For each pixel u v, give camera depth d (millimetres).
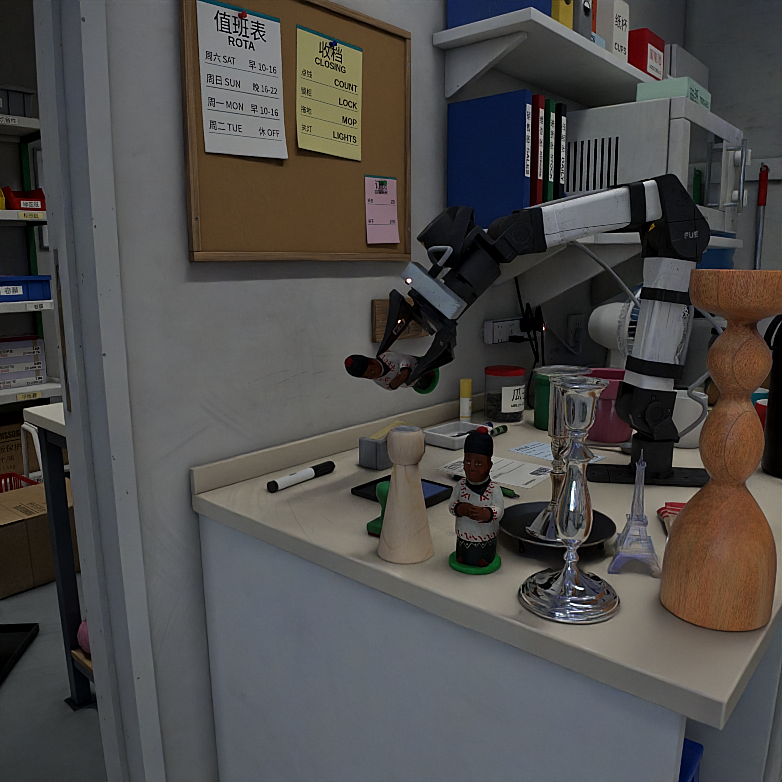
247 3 947
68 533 1636
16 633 2037
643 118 1350
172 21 875
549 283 1559
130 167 859
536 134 1242
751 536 595
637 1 1957
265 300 1053
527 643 622
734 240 1633
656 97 1416
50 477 1586
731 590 594
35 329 3490
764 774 1005
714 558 599
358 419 1249
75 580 1662
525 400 1656
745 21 2149
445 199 1366
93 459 916
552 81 1530
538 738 641
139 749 967
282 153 1024
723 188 1546
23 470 3194
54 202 859
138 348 900
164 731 1002
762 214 2159
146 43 852
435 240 909
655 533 832
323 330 1155
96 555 935
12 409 3481
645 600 665
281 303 1078
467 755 707
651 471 1015
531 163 1257
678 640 591
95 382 876
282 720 935
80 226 844
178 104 899
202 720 1055
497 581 711
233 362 1021
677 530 636
